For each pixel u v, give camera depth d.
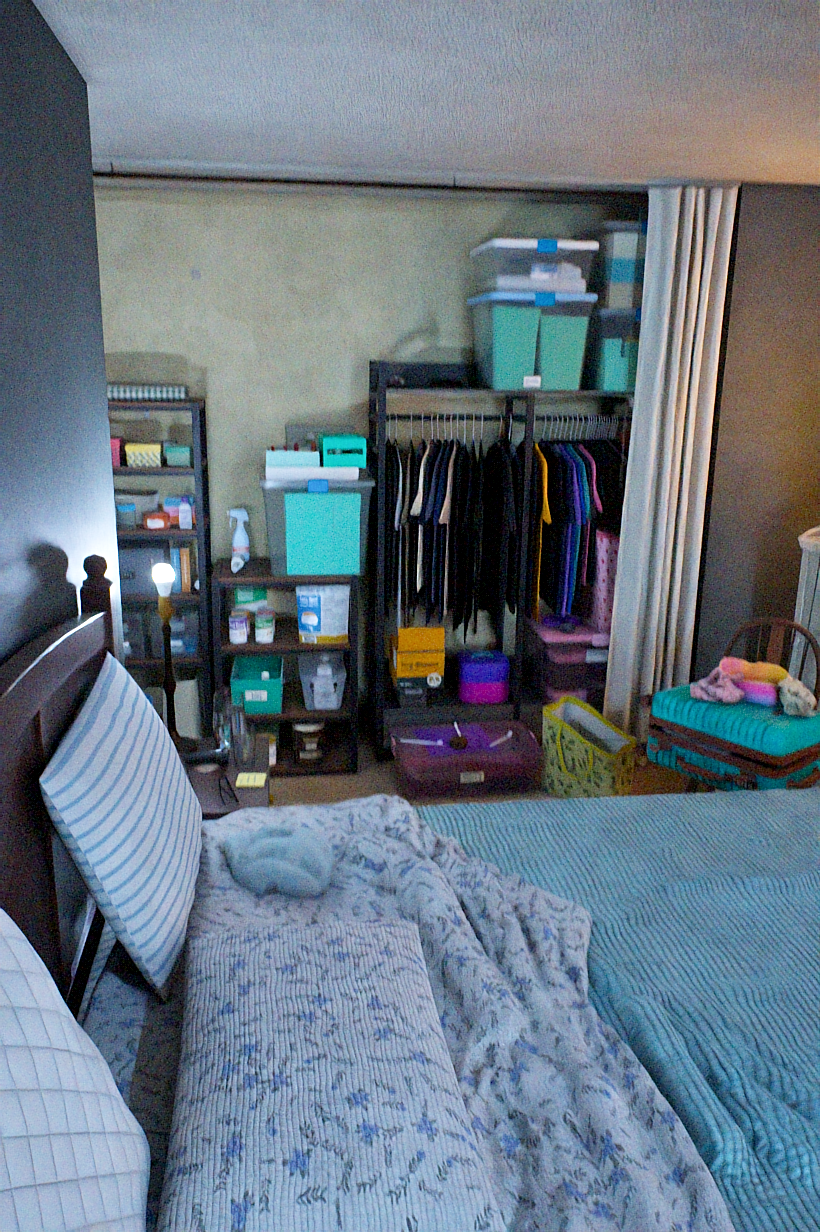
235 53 2.251
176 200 4.076
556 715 4.058
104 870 1.597
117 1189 1.080
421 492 4.052
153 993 1.686
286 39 2.148
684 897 2.066
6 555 1.660
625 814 2.442
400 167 3.551
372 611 4.558
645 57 2.239
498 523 4.306
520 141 3.107
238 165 3.494
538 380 3.963
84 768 1.620
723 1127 1.388
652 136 3.014
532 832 2.341
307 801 3.967
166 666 2.815
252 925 1.893
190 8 1.965
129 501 4.129
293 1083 1.280
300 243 4.184
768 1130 1.409
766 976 1.793
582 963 1.788
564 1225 1.223
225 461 4.385
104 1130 1.110
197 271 4.159
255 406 4.339
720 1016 1.675
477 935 1.884
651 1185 1.282
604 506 4.140
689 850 2.265
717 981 1.783
